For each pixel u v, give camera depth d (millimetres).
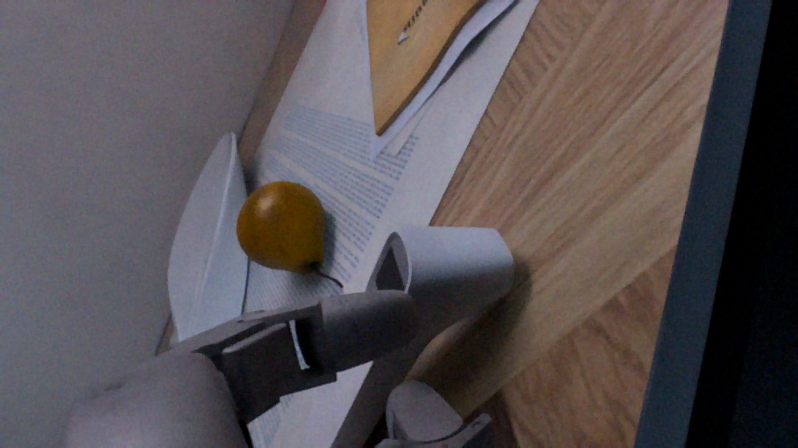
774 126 216
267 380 159
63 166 736
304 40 725
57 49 736
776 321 876
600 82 221
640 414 158
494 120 275
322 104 540
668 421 163
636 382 161
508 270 206
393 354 212
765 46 214
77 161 745
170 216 803
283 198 375
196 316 475
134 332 779
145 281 785
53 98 732
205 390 115
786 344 852
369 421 235
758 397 857
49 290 727
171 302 595
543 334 198
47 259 726
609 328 175
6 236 704
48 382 720
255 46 864
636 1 221
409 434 133
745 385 879
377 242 332
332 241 391
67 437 103
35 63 723
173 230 804
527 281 214
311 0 786
